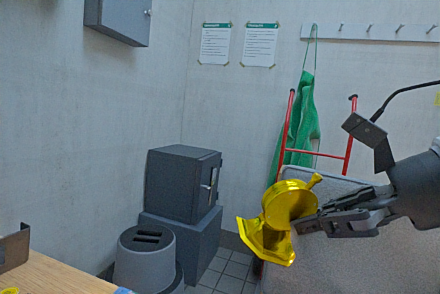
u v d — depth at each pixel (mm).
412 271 546
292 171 696
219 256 1675
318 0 1415
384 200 231
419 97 1309
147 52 1274
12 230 755
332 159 1490
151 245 1046
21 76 713
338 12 1389
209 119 1720
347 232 236
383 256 578
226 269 1543
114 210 1219
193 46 1697
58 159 876
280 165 1335
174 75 1581
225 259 1648
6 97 684
